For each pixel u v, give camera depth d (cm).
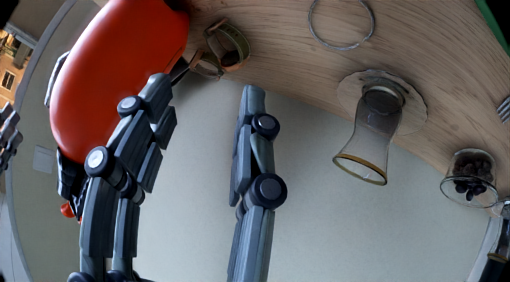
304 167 27.4
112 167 5.3
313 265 22.5
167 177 38.3
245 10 13.6
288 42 15.9
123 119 6.4
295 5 10.5
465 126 6.8
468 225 10.2
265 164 6.9
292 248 24.6
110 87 11.9
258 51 20.4
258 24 15.1
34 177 19.0
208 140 36.1
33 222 17.2
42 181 22.2
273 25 14.3
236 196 8.6
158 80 8.0
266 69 24.0
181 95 44.2
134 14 10.3
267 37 16.7
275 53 19.1
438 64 5.9
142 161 8.4
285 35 15.0
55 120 8.9
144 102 7.3
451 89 6.2
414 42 6.4
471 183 7.1
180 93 44.7
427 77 7.9
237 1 12.6
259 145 7.3
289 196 27.1
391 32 7.4
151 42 13.3
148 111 7.8
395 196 20.2
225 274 27.2
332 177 25.2
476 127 5.3
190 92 43.0
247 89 9.3
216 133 35.8
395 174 21.0
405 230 17.9
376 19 7.3
